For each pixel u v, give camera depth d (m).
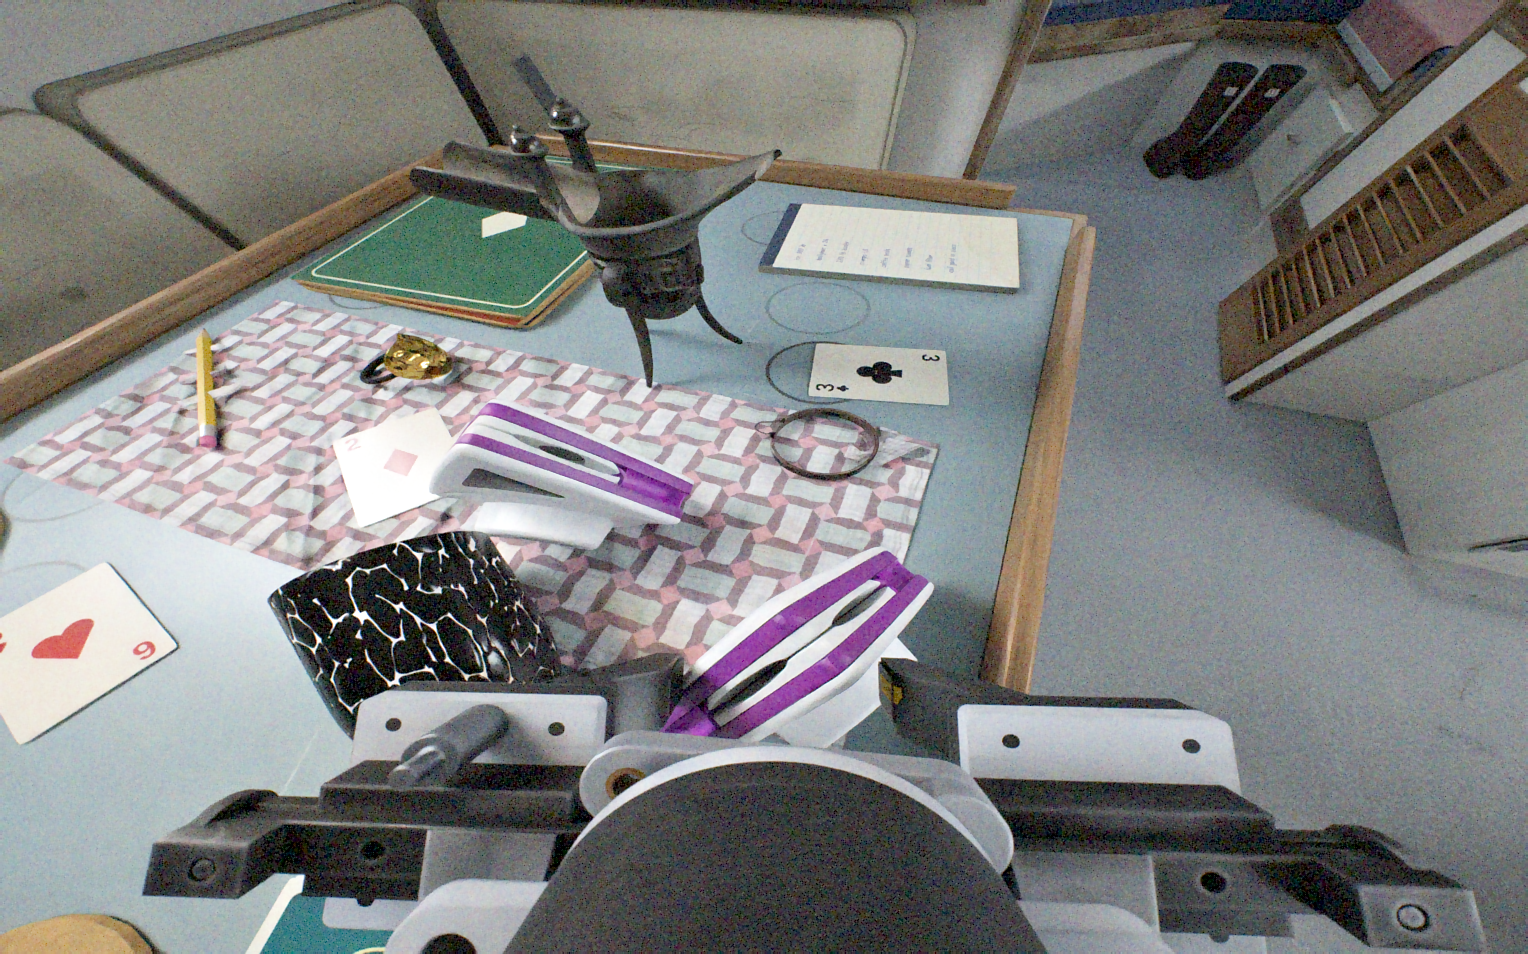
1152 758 0.077
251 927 0.163
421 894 0.058
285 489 0.267
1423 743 0.749
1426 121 1.046
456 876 0.061
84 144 0.570
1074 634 0.858
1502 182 0.799
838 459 0.269
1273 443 1.093
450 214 0.425
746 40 0.719
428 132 0.899
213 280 0.365
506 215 0.421
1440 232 0.815
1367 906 0.060
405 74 0.830
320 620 0.151
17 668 0.214
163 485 0.271
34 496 0.270
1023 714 0.079
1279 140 1.564
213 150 0.663
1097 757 0.077
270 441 0.288
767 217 0.430
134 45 0.623
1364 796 0.712
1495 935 0.624
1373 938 0.059
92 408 0.310
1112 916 0.053
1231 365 1.191
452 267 0.375
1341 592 0.890
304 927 0.150
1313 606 0.876
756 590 0.227
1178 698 0.794
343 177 0.809
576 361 0.325
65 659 0.216
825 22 0.673
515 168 0.233
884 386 0.302
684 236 0.222
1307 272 1.132
